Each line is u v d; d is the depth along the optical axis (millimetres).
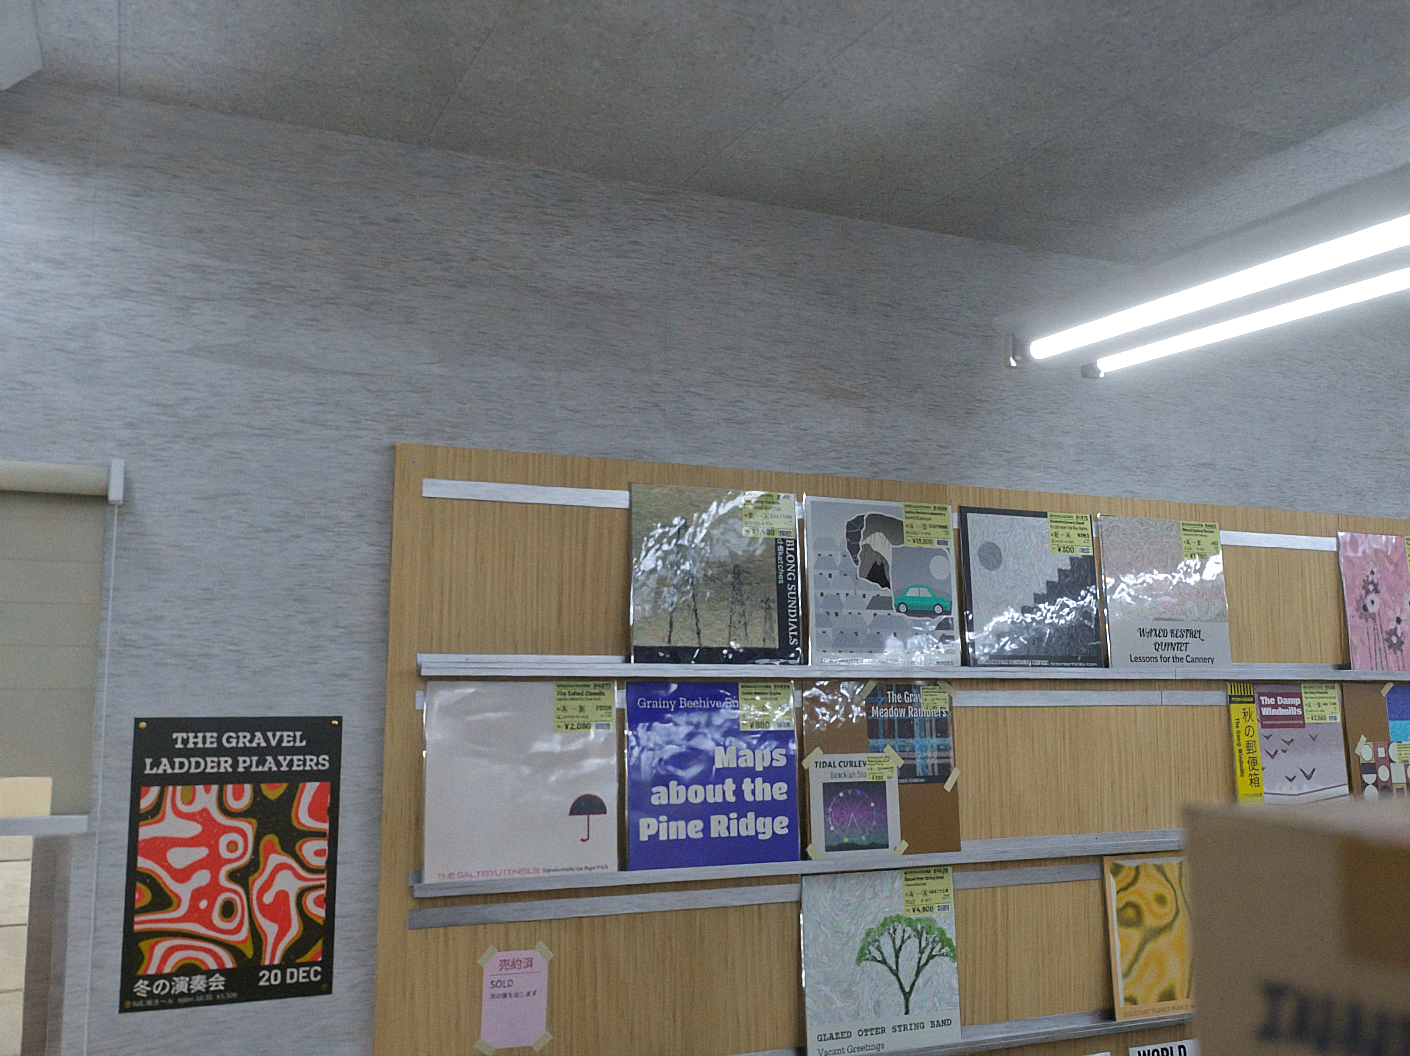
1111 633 2588
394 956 2008
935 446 2522
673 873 2159
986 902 2452
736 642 2253
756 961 2252
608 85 1919
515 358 2193
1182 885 2631
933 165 2215
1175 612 2664
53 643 1863
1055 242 2616
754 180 2295
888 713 2388
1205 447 2805
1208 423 2814
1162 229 2530
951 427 2541
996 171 2239
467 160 2188
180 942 1911
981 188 2321
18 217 1904
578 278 2251
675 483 2264
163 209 1986
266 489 2013
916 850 2364
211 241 2010
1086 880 2550
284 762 1990
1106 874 2560
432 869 2010
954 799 2415
